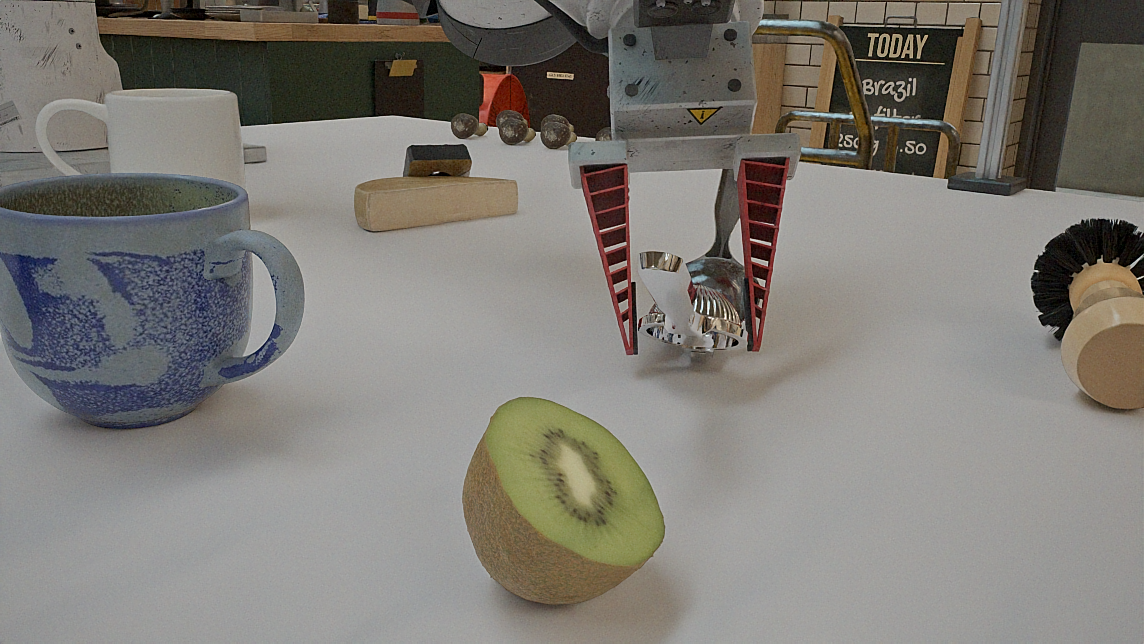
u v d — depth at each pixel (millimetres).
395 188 700
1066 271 467
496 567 238
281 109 2233
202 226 326
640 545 241
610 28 482
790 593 261
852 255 658
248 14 2202
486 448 240
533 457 247
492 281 568
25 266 311
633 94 426
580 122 4131
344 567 268
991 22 3607
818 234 723
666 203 834
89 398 328
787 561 277
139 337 321
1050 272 462
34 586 255
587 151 438
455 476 323
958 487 325
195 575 262
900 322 509
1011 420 383
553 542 225
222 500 303
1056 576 272
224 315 343
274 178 909
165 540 279
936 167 3731
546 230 712
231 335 350
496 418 253
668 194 879
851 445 356
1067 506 313
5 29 897
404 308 510
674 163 470
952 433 369
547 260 622
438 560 273
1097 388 389
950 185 951
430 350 446
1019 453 352
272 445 343
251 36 2143
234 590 256
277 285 322
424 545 280
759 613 252
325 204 789
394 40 2451
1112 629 248
